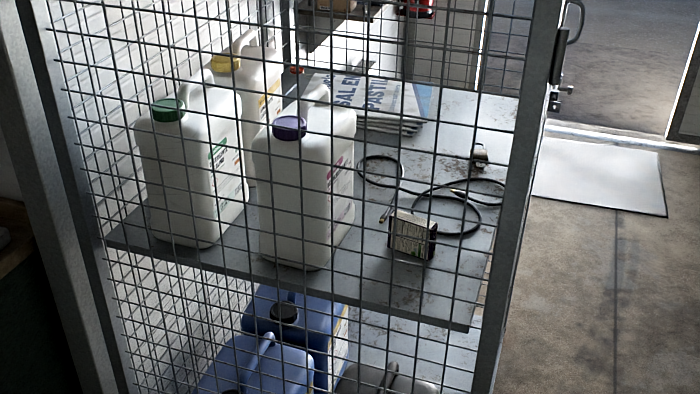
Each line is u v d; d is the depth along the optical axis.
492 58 4.436
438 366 2.110
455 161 1.517
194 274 1.685
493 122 1.681
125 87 1.330
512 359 2.217
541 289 2.511
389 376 1.571
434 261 1.215
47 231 1.226
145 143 1.135
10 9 1.021
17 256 1.238
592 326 2.350
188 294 1.752
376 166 1.495
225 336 1.933
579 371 2.176
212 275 1.775
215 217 1.229
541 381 2.140
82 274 1.311
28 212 1.215
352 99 1.715
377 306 1.123
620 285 2.534
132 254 1.466
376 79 1.824
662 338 2.304
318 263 1.171
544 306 2.433
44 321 1.356
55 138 1.121
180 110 1.025
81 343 1.383
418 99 1.717
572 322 2.365
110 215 1.362
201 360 1.903
